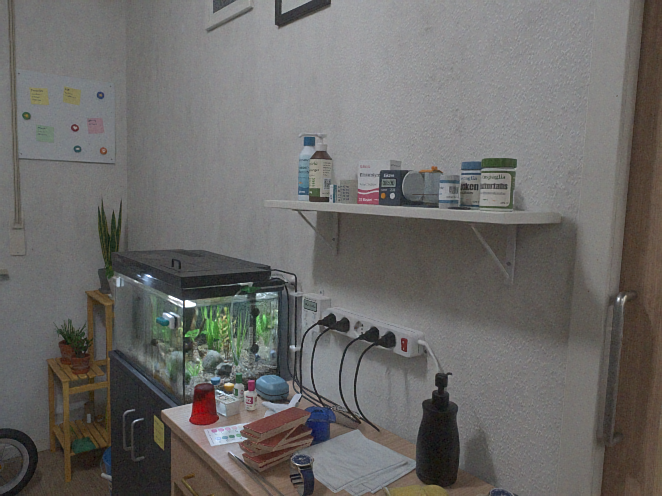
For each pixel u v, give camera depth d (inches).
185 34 82.40
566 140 35.03
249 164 68.33
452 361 43.37
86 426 103.22
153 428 59.65
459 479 40.69
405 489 37.38
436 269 44.31
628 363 34.02
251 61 66.85
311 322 56.18
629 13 31.25
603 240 32.95
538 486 37.70
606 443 33.54
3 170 94.73
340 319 52.27
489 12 39.25
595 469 34.65
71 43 99.32
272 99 63.33
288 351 60.52
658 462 43.41
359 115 51.13
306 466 37.69
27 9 94.47
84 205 103.60
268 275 62.39
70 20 98.83
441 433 38.98
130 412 64.29
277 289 59.57
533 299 37.40
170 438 55.58
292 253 61.32
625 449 34.39
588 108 33.34
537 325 37.24
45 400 102.86
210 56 75.88
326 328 55.83
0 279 96.16
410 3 45.36
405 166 46.62
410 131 45.98
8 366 98.37
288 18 58.88
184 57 83.06
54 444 102.58
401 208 37.99
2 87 93.37
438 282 44.20
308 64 57.33
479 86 40.21
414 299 46.43
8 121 94.44
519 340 38.41
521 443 38.64
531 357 37.71
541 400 37.24
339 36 53.01
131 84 103.52
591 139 33.27
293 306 61.61
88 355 95.54
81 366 93.36
